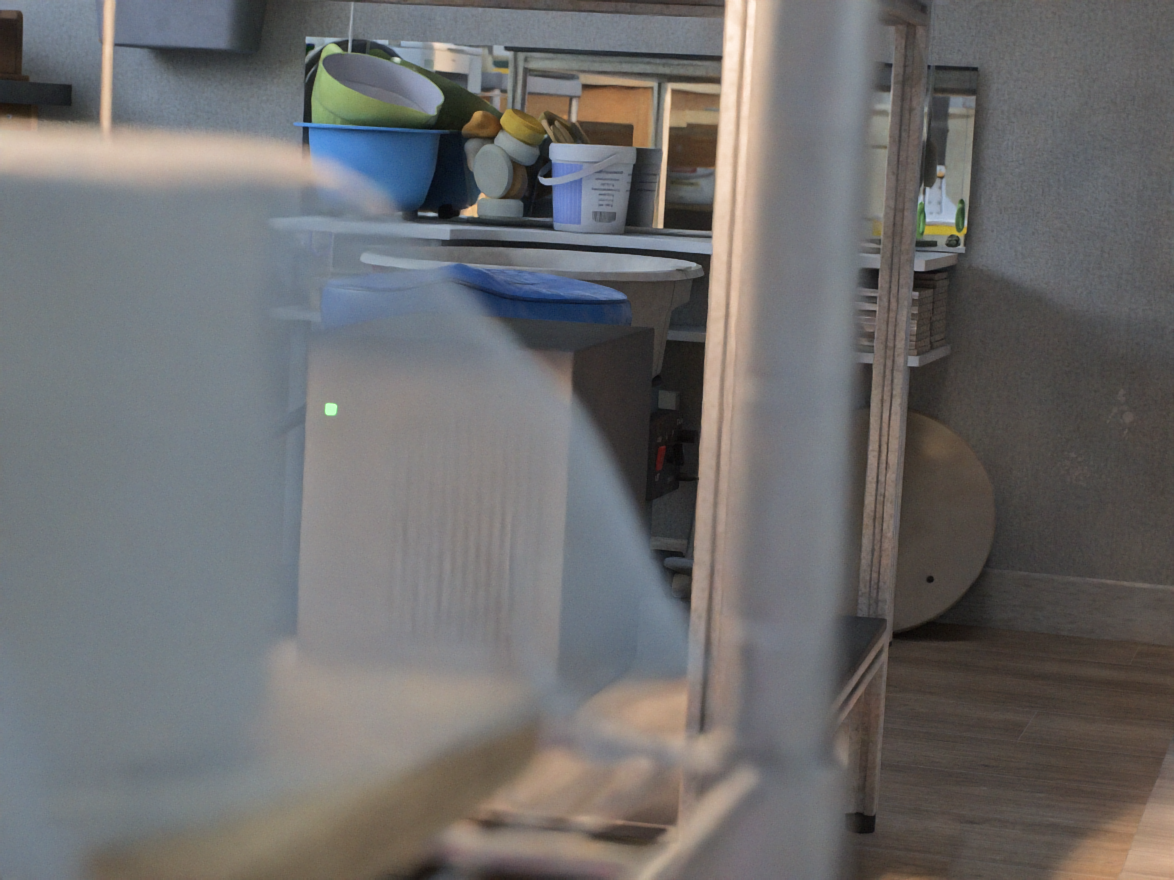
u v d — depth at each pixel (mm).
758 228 551
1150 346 3924
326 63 4078
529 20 4136
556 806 518
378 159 3989
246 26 4161
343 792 443
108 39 1814
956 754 3163
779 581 554
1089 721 3387
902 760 3117
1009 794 2980
